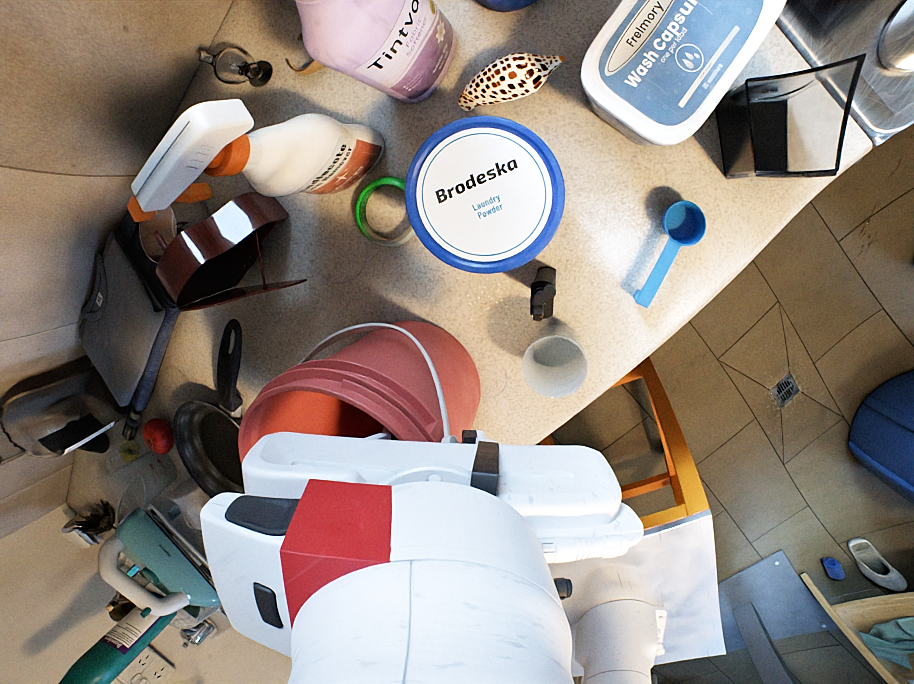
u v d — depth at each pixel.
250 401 0.560
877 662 1.102
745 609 1.496
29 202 0.365
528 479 0.212
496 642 0.080
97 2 0.296
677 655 0.637
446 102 0.374
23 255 0.400
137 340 0.510
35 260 0.416
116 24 0.313
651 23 0.229
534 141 0.276
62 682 0.625
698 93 0.239
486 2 0.307
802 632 1.492
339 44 0.218
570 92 0.343
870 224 0.949
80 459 0.829
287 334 0.506
